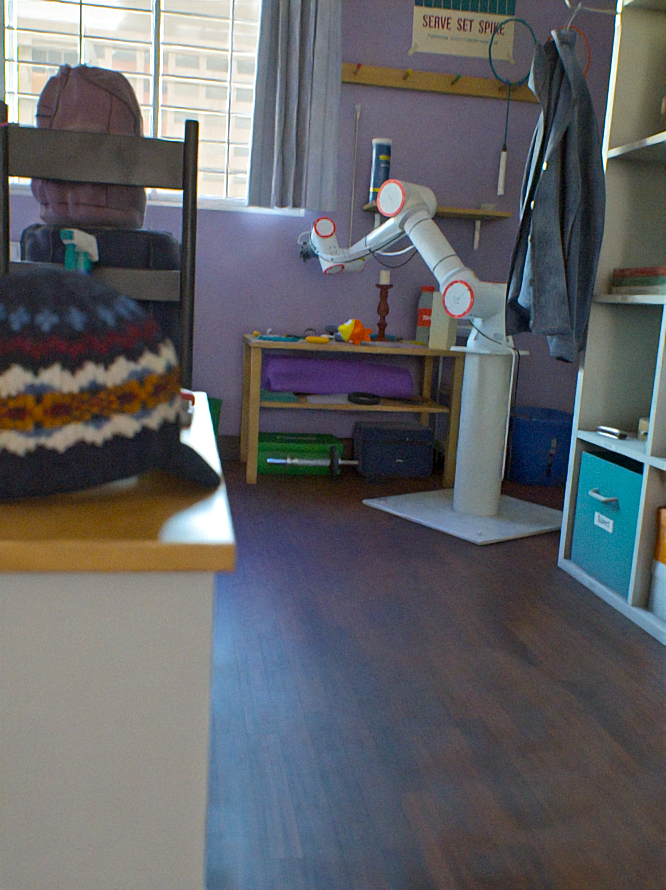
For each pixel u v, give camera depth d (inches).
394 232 114.33
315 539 94.65
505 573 86.53
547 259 80.34
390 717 55.23
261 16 121.99
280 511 105.95
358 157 132.37
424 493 118.07
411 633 69.43
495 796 47.01
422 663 63.78
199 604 25.80
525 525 103.88
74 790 26.18
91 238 55.95
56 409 26.57
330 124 126.40
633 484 76.46
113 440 27.67
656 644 70.15
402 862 41.02
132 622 25.54
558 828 44.44
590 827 44.69
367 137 132.06
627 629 73.11
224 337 133.79
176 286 63.18
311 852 41.37
